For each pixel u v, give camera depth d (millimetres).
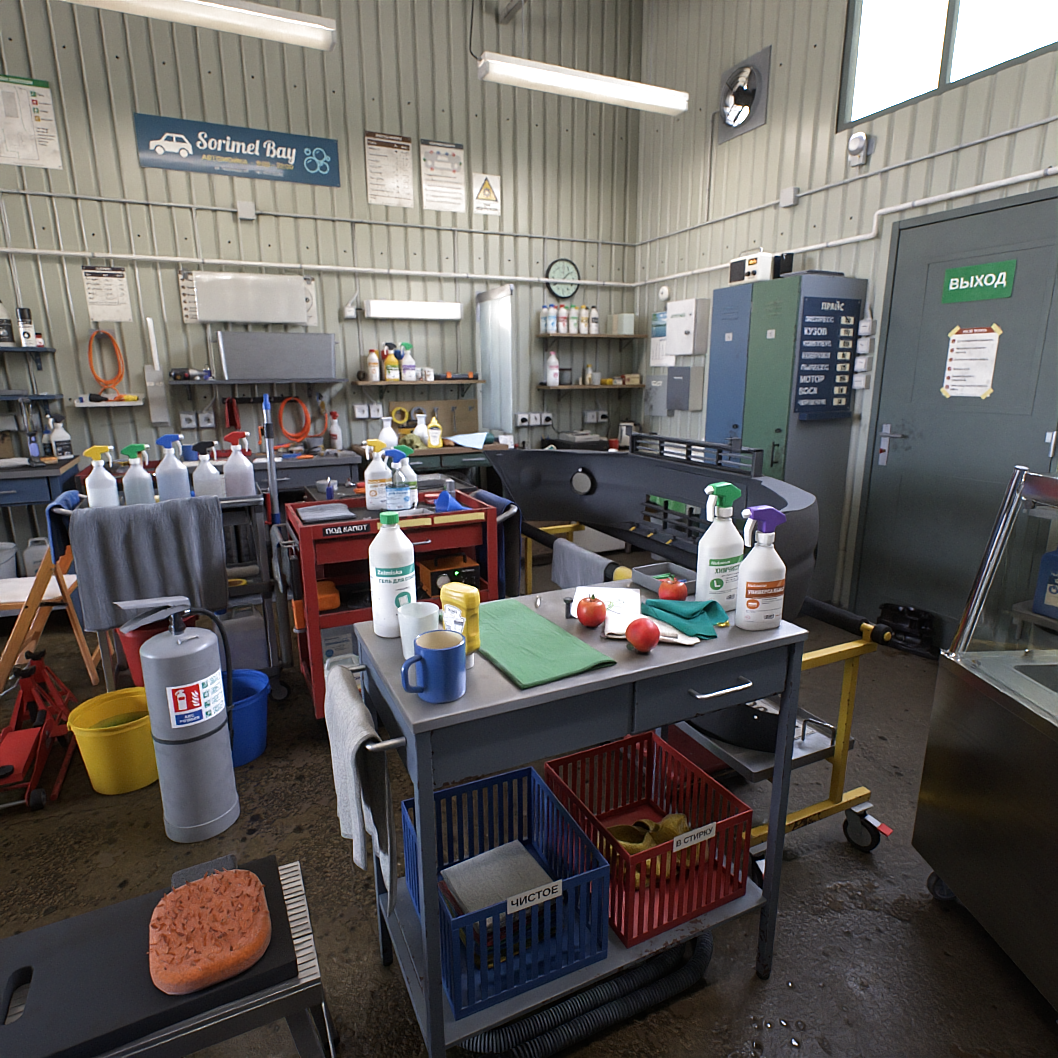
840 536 3681
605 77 3573
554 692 1072
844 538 3669
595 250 4957
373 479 2586
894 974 1513
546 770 1592
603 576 2296
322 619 2275
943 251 3013
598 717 1140
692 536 2353
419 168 4316
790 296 3229
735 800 1462
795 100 3641
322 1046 1362
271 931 1065
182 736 1878
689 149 4441
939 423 3115
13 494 3278
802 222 3685
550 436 5127
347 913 1695
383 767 1094
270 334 3852
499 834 1584
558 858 1586
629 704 1169
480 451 4318
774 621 1312
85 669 3111
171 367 3952
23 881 1813
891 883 1780
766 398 3438
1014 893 1400
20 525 3795
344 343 4342
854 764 2316
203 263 3868
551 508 2976
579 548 2475
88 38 3471
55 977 987
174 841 1963
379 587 1263
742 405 3599
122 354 3840
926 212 3072
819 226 3588
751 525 1268
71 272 3649
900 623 3229
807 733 1955
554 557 2618
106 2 2664
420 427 4314
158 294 3853
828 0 3408
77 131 3532
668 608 1370
